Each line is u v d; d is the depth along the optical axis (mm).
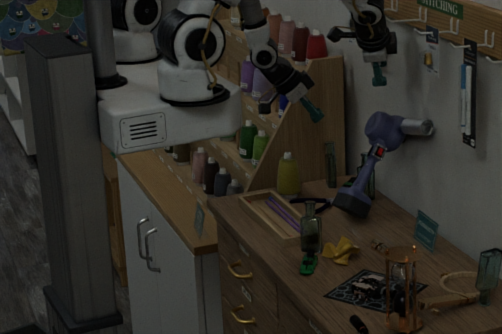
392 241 2491
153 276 3407
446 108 2439
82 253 2182
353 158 2970
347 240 2434
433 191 2558
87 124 2112
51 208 2240
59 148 2104
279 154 2898
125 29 2333
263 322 2566
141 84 2185
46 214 2298
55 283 2338
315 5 3058
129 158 3582
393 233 2533
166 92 2044
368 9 2219
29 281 4644
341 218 2633
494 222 2317
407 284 2047
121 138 2024
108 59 2167
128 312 4326
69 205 2143
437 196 2543
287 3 3258
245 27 2567
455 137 2420
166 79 2034
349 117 2953
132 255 3671
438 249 2437
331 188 2826
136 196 3465
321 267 2380
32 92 2214
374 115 2625
